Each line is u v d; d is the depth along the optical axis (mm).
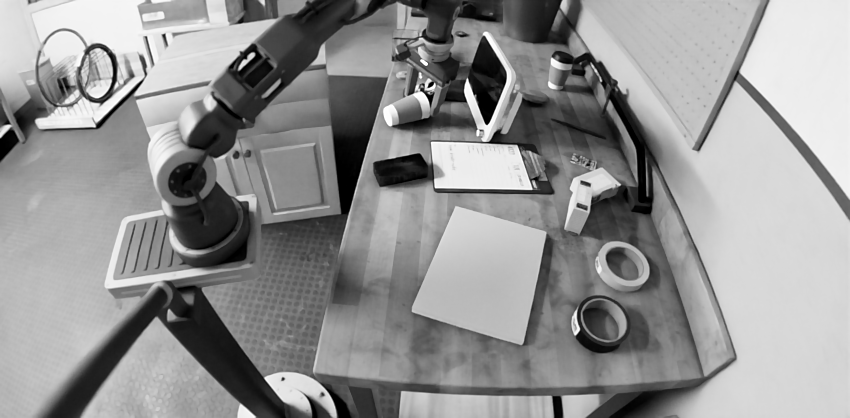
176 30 2238
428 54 765
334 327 565
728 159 566
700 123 620
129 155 2112
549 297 635
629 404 706
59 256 1524
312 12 449
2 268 1383
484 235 700
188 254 494
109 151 2126
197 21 2250
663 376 544
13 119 1970
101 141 2195
